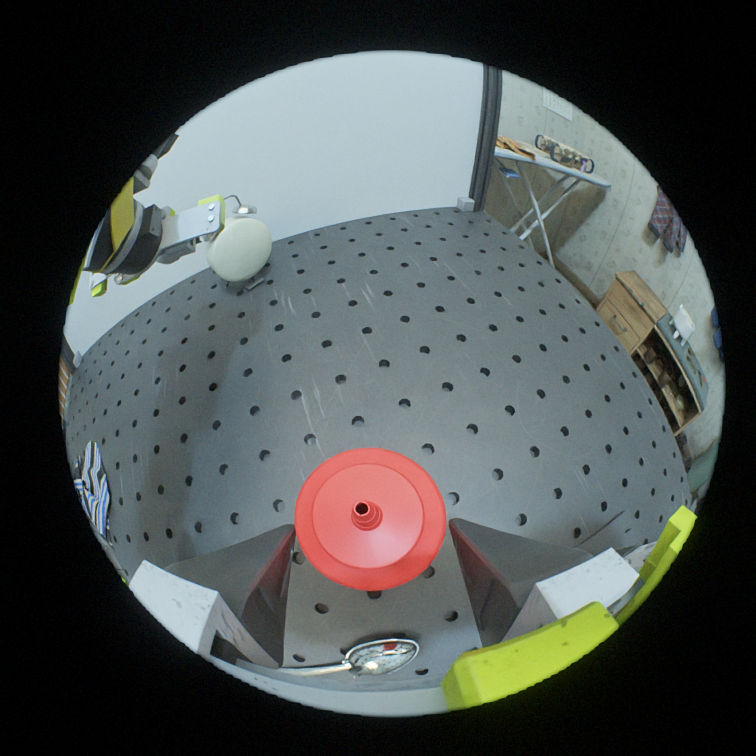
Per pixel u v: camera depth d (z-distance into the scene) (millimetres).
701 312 637
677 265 716
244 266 351
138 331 352
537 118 720
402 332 344
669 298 884
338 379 317
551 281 420
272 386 301
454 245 454
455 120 352
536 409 293
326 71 187
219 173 292
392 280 395
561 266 1635
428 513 94
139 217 96
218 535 213
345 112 290
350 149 363
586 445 270
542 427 282
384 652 148
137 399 283
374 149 378
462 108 324
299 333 341
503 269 429
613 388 311
